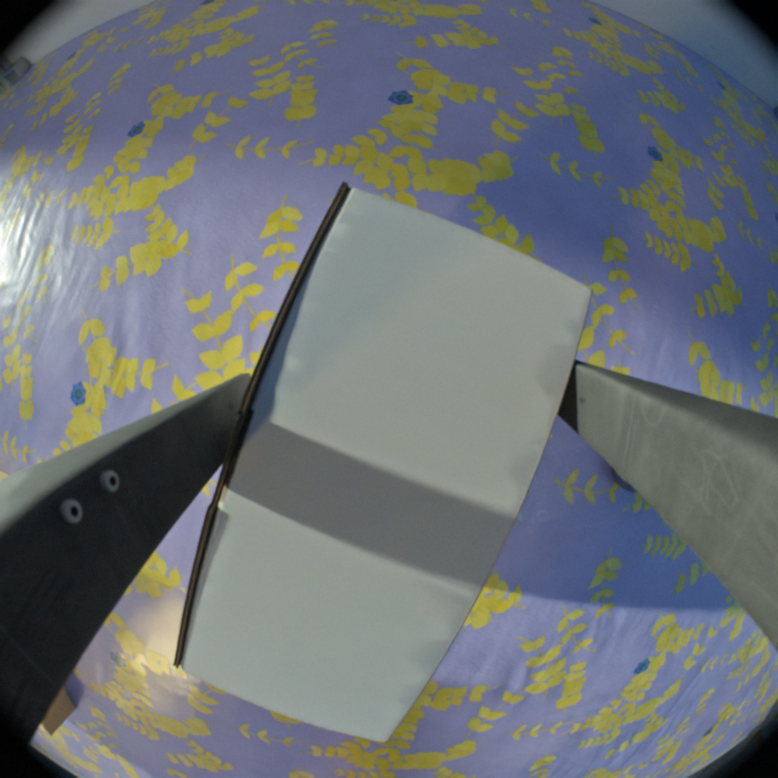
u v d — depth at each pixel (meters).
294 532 0.080
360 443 0.082
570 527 0.240
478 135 0.250
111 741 0.211
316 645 0.079
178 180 0.240
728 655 0.241
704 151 0.263
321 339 0.082
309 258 0.083
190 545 0.230
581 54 0.261
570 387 0.088
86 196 0.237
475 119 0.251
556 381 0.084
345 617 0.080
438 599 0.081
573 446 0.242
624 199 0.253
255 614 0.079
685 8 0.202
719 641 0.241
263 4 0.252
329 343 0.082
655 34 0.274
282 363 0.082
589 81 0.259
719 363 0.251
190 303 0.237
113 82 0.242
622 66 0.264
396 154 0.247
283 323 0.085
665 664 0.238
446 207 0.246
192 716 0.221
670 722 0.235
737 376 0.251
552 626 0.237
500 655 0.235
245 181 0.242
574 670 0.236
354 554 0.081
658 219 0.254
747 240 0.260
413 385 0.083
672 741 0.234
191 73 0.245
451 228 0.084
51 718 0.161
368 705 0.079
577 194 0.251
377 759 0.226
